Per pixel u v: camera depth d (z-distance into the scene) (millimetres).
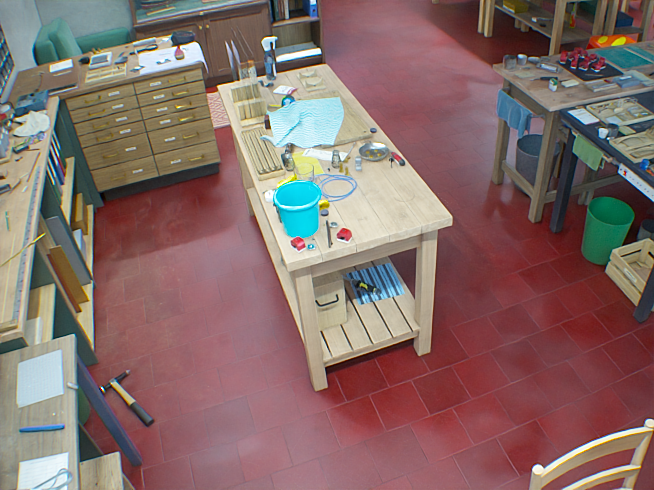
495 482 2084
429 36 5598
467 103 4450
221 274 2996
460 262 3039
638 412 2291
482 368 2504
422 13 6161
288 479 2108
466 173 3688
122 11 4424
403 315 2504
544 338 2625
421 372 2495
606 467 2105
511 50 5309
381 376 2483
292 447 2216
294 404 2375
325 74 2982
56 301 2243
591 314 2731
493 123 4197
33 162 2394
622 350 2552
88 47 4323
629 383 2408
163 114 3288
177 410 2345
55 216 2578
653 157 2427
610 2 4600
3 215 2090
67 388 1535
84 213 3201
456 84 4720
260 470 2137
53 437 1407
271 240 2896
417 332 2474
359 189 2164
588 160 2662
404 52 5276
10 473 1314
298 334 2674
